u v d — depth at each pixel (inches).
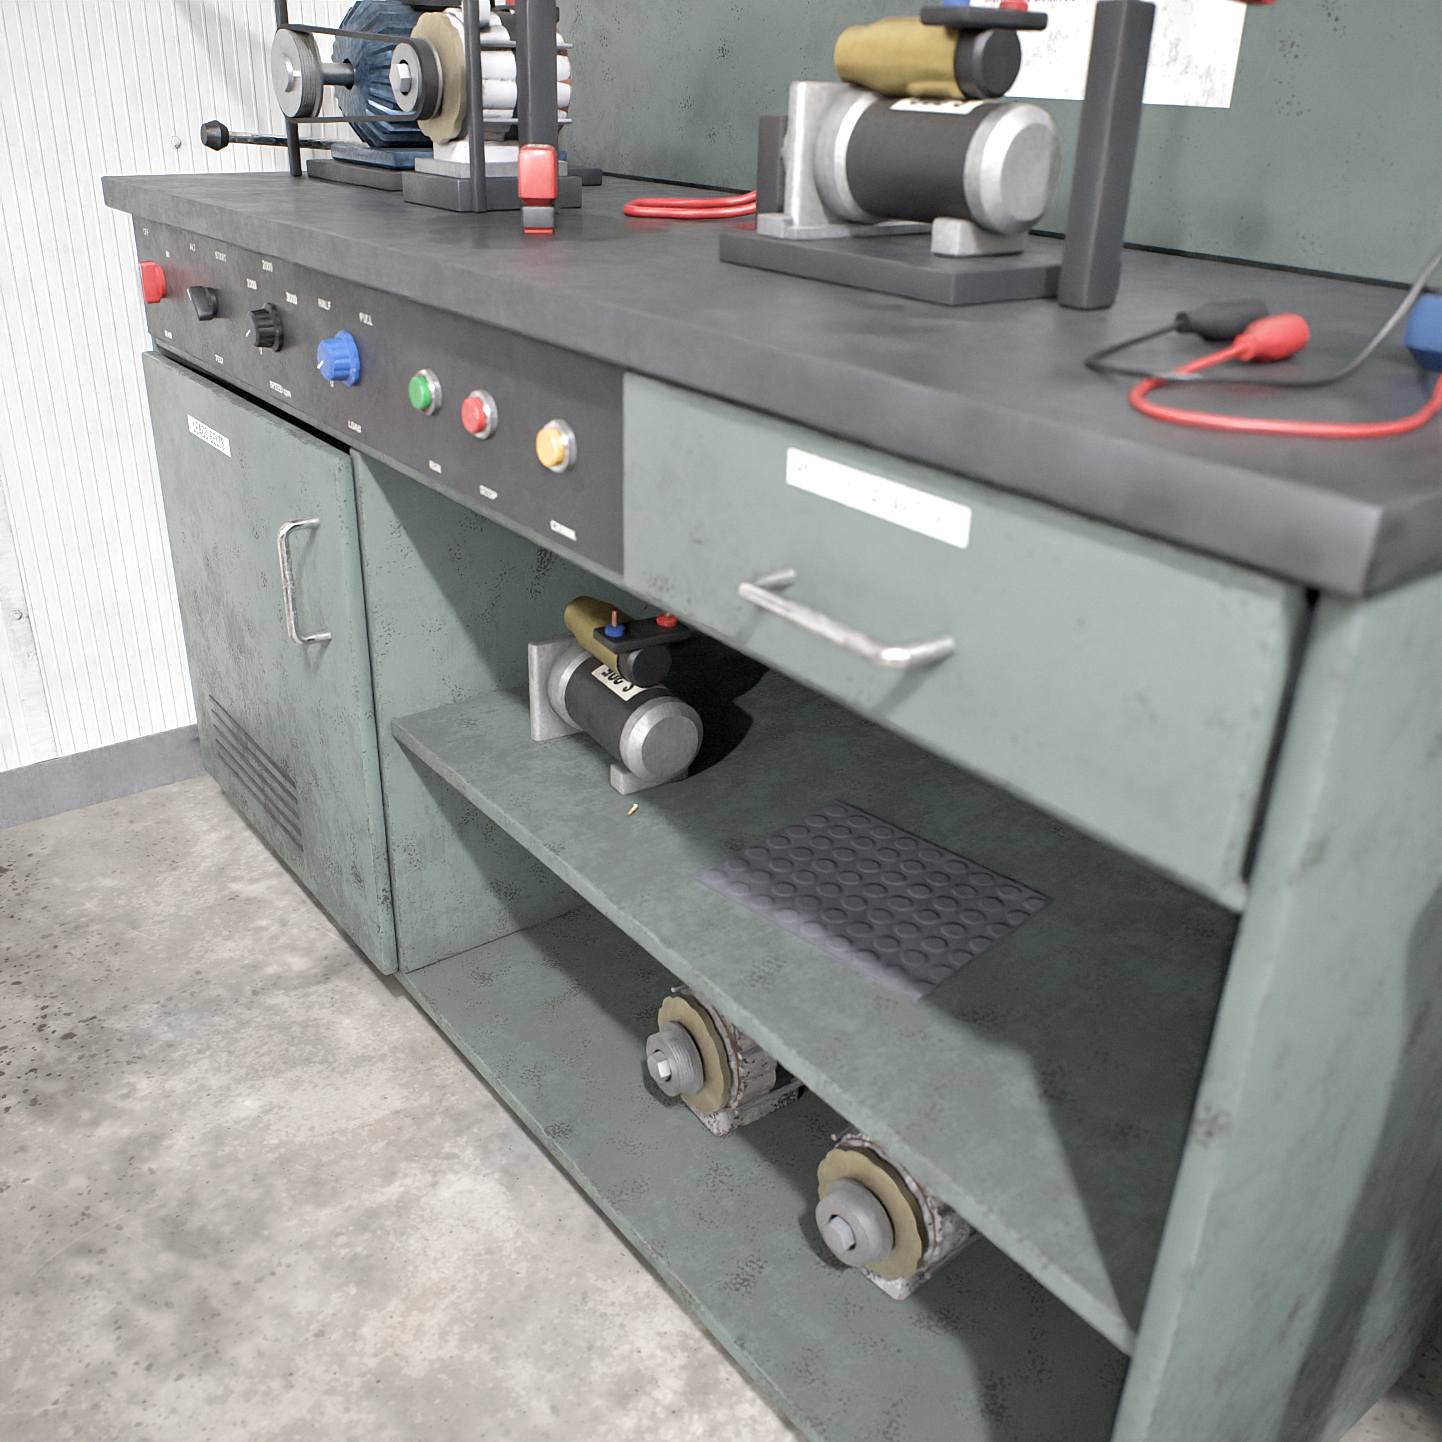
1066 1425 40.14
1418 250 38.70
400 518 50.89
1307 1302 32.19
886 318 31.10
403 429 44.44
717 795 49.03
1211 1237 26.00
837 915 41.99
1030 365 26.51
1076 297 33.01
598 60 67.69
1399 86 37.95
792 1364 41.85
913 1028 37.36
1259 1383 32.25
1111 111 30.98
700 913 42.15
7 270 66.54
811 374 26.64
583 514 36.60
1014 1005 38.42
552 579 56.28
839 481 27.21
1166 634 21.86
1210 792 21.93
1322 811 21.68
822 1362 41.94
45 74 64.42
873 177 36.13
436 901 58.73
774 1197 48.15
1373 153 39.01
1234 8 41.18
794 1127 51.41
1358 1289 34.87
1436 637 22.02
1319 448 21.16
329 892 61.99
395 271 40.13
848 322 30.41
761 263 37.89
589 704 49.26
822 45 55.31
